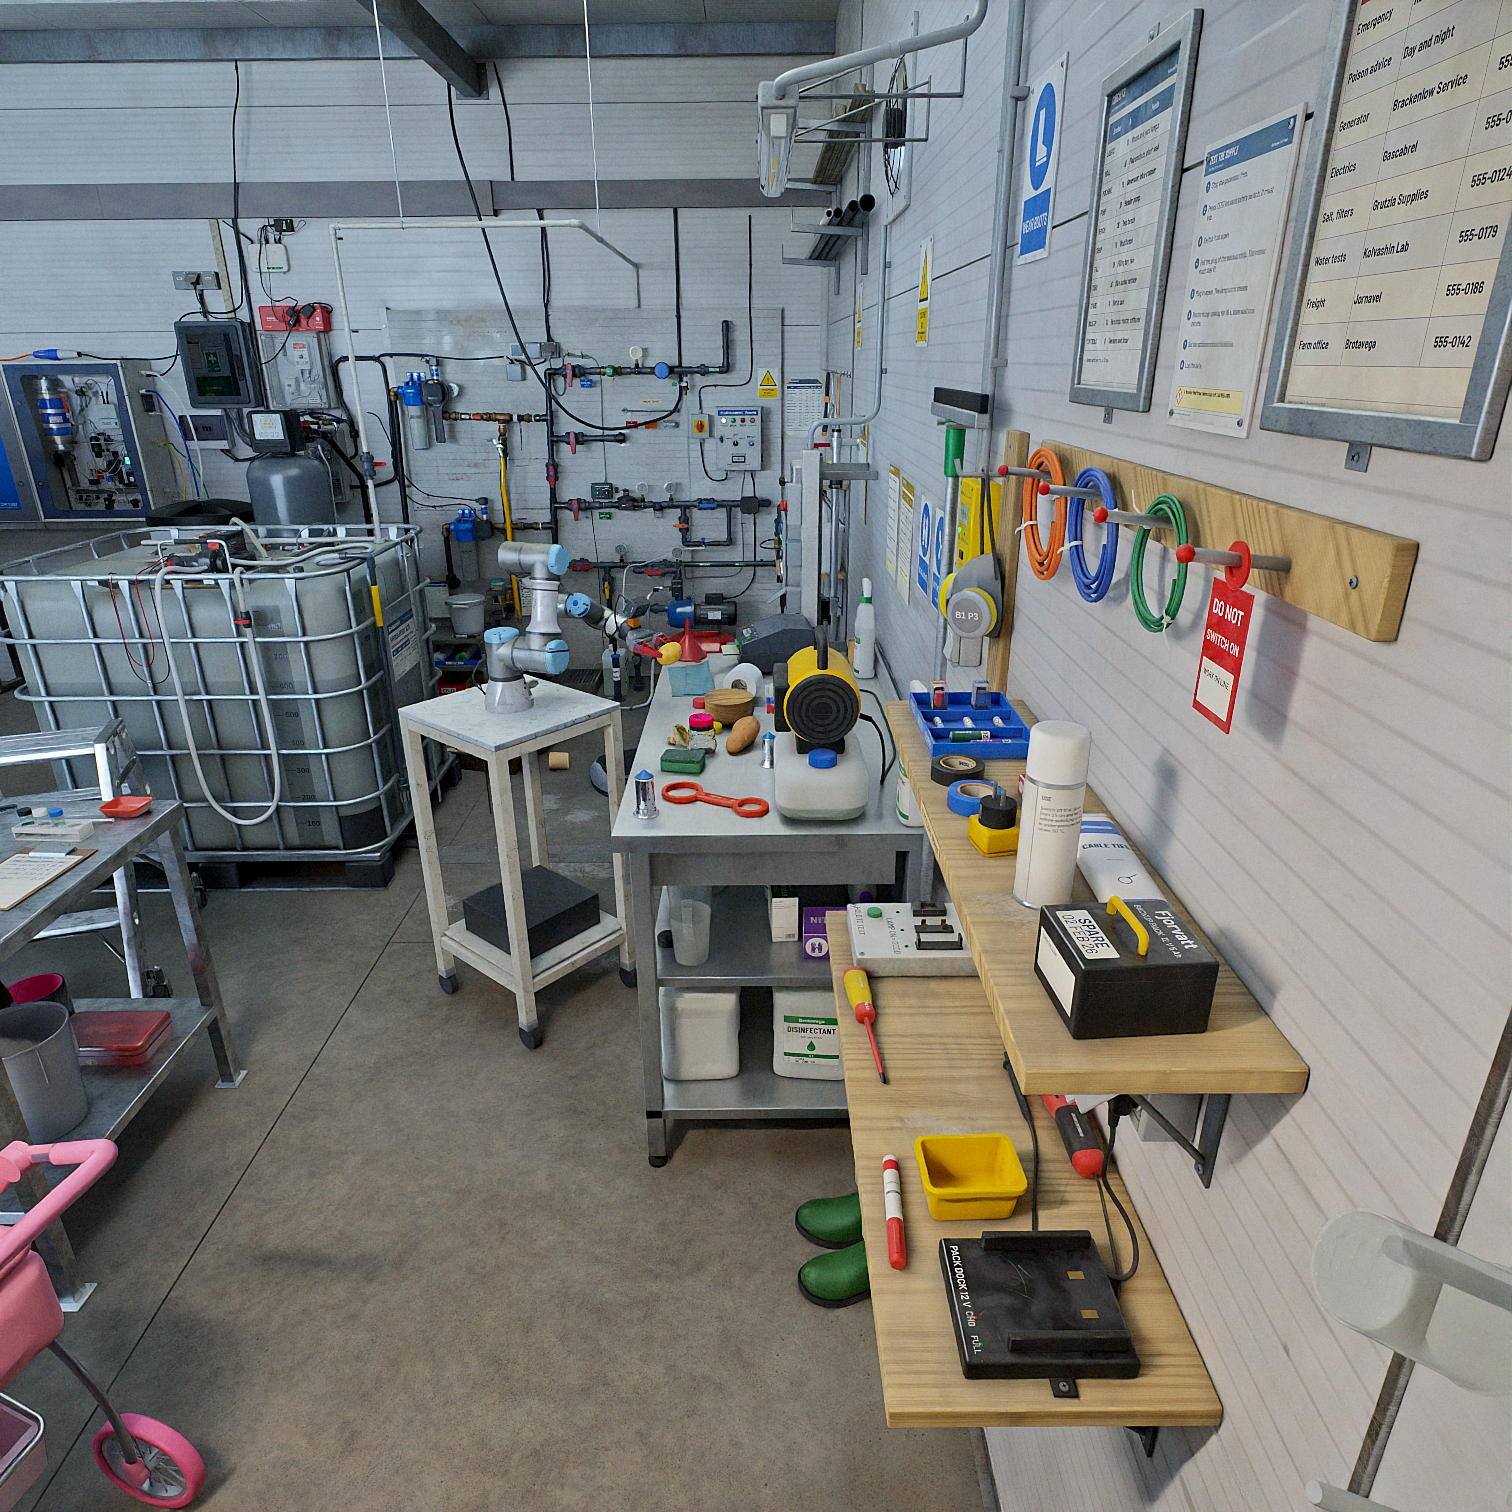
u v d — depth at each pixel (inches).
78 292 201.32
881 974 54.52
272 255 197.55
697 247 198.21
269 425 183.16
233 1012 113.42
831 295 195.34
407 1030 110.09
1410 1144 22.92
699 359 204.53
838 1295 77.30
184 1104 99.43
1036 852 33.94
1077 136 45.94
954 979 54.45
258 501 186.36
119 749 115.44
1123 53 40.14
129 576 121.88
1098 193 42.39
